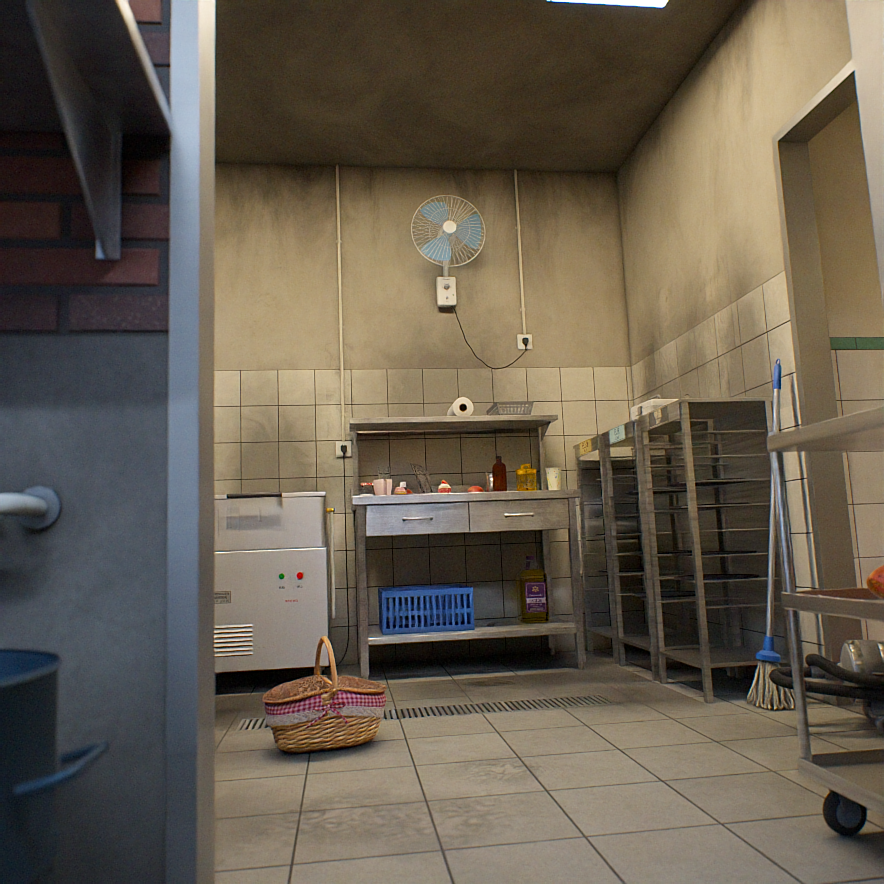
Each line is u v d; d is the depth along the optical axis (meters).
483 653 4.061
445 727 2.532
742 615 3.224
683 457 2.879
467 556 4.121
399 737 2.425
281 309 4.175
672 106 3.778
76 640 0.920
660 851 1.471
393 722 2.634
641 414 3.566
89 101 0.905
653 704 2.750
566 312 4.389
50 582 0.925
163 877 0.896
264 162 4.256
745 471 3.102
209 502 1.041
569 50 3.387
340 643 3.972
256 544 3.349
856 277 2.966
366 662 3.409
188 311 0.989
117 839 0.896
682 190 3.690
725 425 3.255
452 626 3.574
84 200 0.998
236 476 4.020
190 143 1.020
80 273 0.981
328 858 1.501
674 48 3.403
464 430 4.215
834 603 1.428
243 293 4.159
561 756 2.140
